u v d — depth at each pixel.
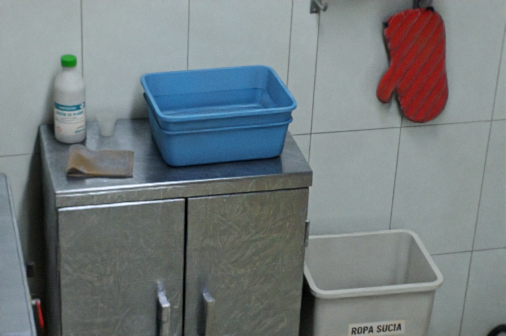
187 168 2.929
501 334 3.771
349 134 3.316
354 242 3.418
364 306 3.222
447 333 3.718
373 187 3.412
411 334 3.302
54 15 2.967
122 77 3.083
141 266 2.958
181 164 2.921
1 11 2.931
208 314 3.004
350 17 3.157
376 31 3.193
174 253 2.963
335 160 3.343
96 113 3.111
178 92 3.063
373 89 3.270
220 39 3.099
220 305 3.065
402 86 3.227
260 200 2.952
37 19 2.961
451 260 3.594
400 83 3.221
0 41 2.965
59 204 2.825
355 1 3.139
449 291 3.645
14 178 3.140
